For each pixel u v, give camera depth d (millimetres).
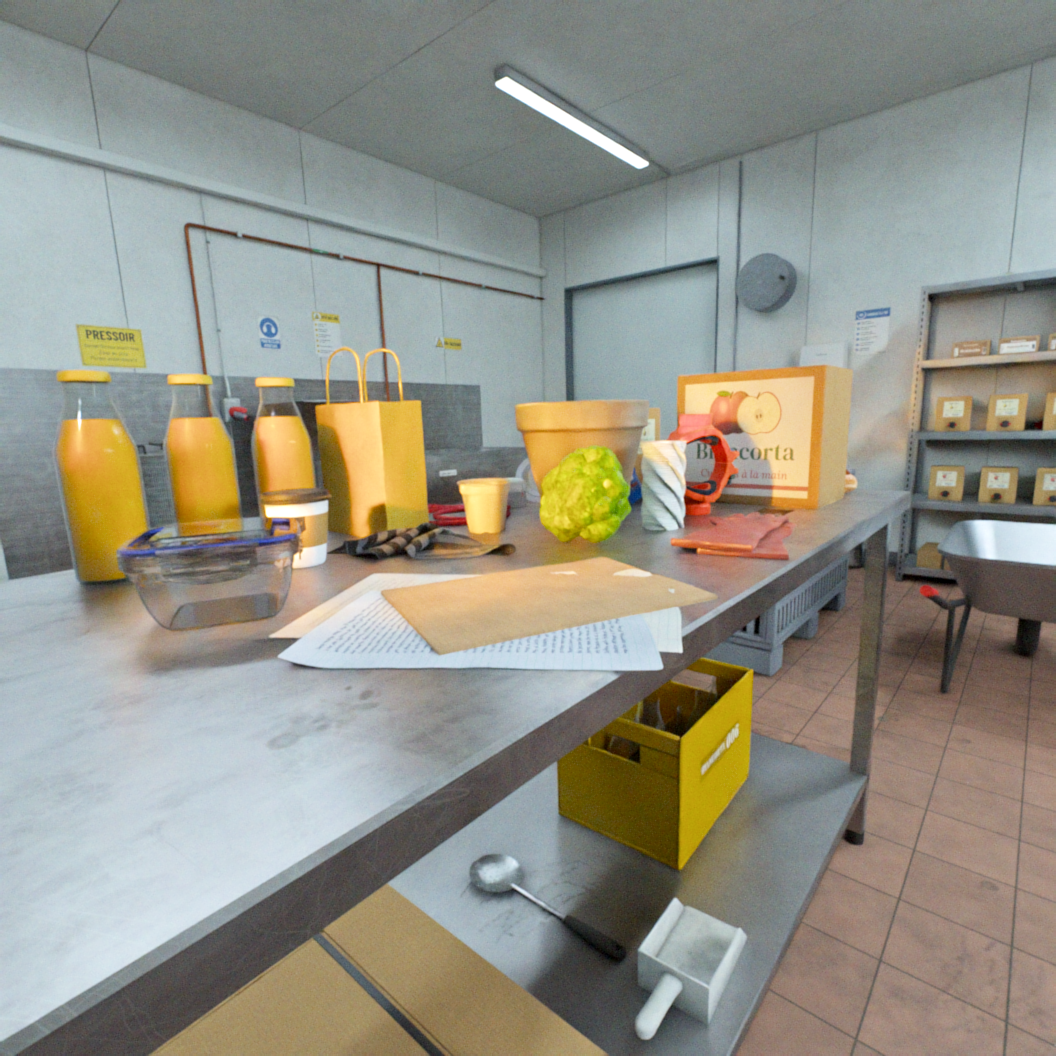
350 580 724
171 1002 218
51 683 450
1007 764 1842
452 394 5110
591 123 3852
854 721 1470
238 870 252
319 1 2729
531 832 1308
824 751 1943
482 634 513
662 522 978
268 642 522
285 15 2815
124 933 222
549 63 3255
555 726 385
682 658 521
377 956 931
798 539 881
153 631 560
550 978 964
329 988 881
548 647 486
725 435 1244
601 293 5544
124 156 3136
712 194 4641
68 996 198
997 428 3507
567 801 1337
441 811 314
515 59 3210
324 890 264
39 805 301
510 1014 833
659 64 3295
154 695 423
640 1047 854
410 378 4762
